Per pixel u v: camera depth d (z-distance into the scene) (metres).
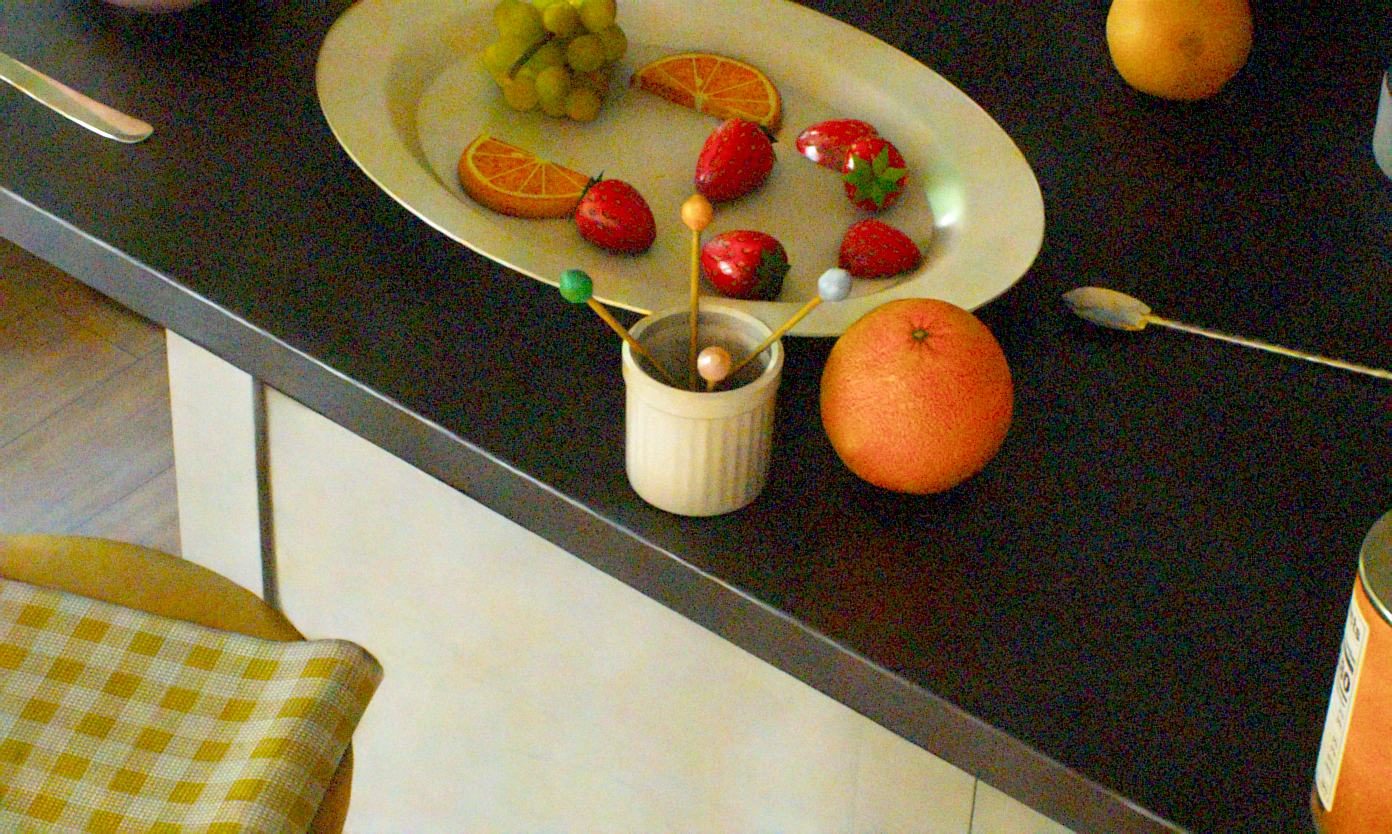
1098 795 1.229
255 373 1.444
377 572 2.109
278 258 1.467
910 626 1.292
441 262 1.469
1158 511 1.351
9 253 3.057
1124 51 1.563
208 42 1.605
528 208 1.481
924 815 1.866
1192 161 1.552
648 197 1.500
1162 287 1.472
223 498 2.165
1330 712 1.190
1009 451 1.378
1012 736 1.246
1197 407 1.405
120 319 2.983
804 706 1.902
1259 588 1.315
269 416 2.105
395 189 1.468
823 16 1.591
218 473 2.155
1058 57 1.619
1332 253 1.498
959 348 1.313
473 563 2.040
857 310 1.412
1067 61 1.616
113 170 1.517
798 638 1.296
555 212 1.483
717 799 1.995
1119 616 1.300
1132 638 1.290
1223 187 1.536
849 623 1.292
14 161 1.521
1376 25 1.656
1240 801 1.221
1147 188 1.533
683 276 1.454
